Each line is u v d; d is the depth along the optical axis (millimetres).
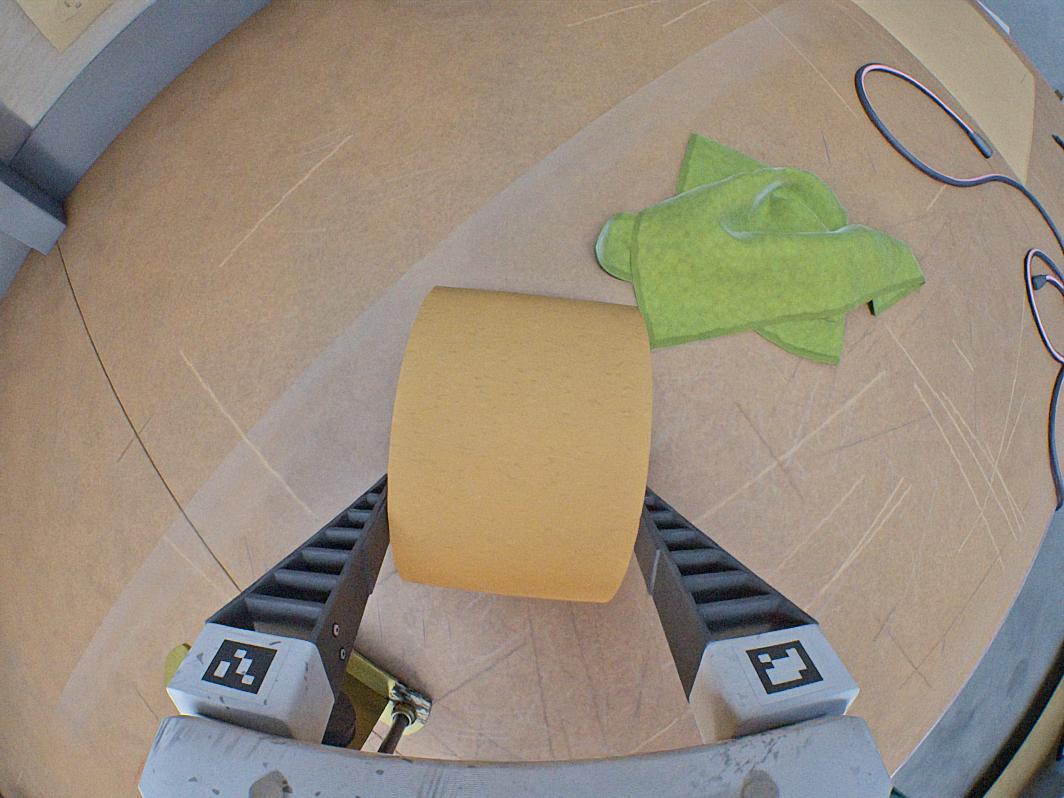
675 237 262
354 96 302
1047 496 268
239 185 291
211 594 253
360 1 319
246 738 59
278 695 74
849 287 261
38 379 268
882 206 298
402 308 279
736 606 105
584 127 299
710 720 84
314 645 90
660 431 272
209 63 311
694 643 100
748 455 271
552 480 150
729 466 270
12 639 231
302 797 50
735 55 315
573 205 290
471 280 282
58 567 248
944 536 264
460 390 153
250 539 259
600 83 305
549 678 252
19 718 212
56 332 274
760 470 270
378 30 312
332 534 136
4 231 219
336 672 99
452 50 308
